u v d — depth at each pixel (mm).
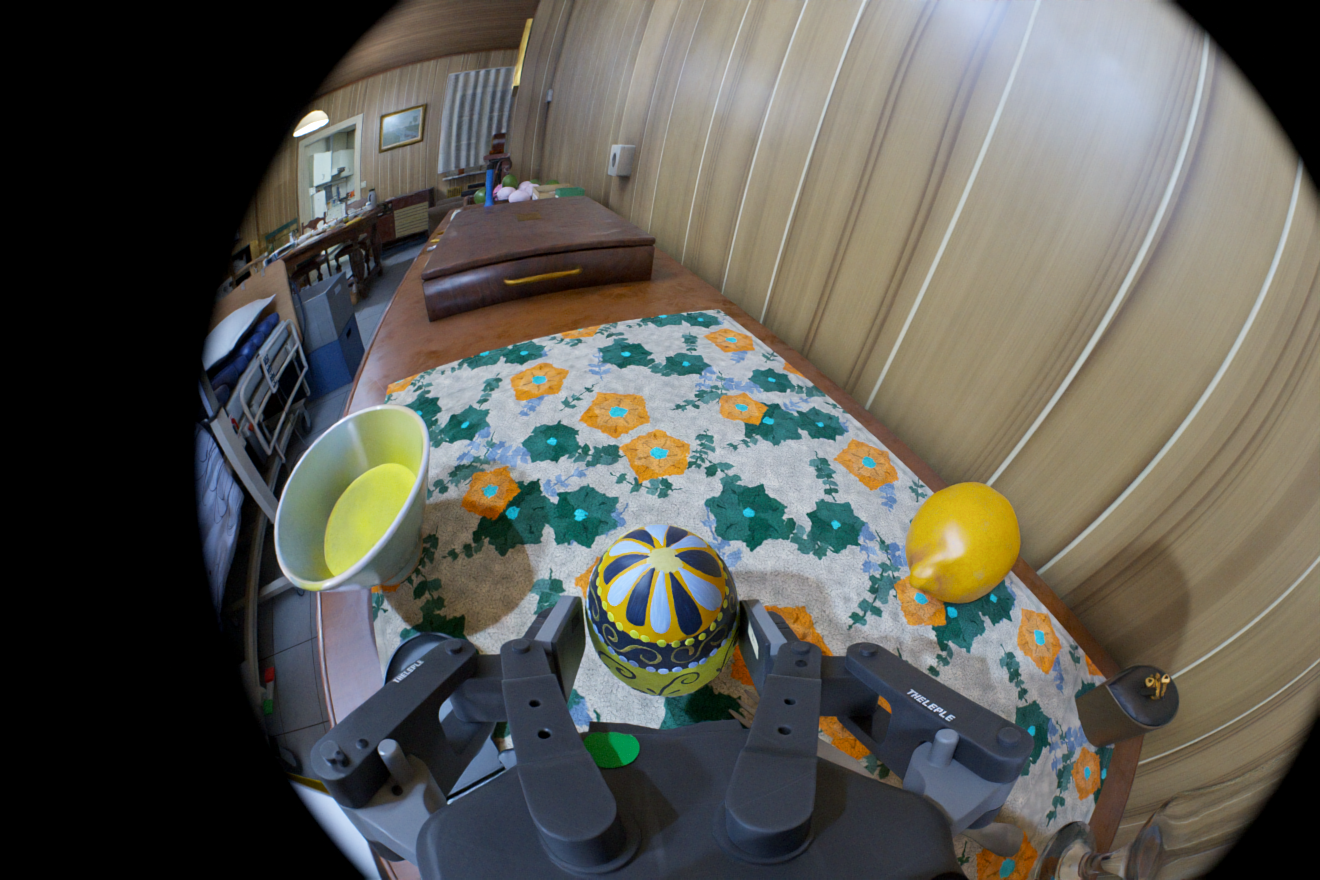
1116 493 215
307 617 363
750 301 485
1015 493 290
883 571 231
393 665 85
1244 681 94
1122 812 102
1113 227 157
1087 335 205
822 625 193
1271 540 94
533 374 269
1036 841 99
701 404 301
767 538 226
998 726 53
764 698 62
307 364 711
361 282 1456
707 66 374
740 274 483
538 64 1089
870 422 361
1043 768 139
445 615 123
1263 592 96
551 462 215
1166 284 141
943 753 52
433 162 2109
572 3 810
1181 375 152
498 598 143
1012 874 84
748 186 414
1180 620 169
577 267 384
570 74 939
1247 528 116
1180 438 162
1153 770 163
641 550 97
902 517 272
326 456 91
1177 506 171
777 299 445
